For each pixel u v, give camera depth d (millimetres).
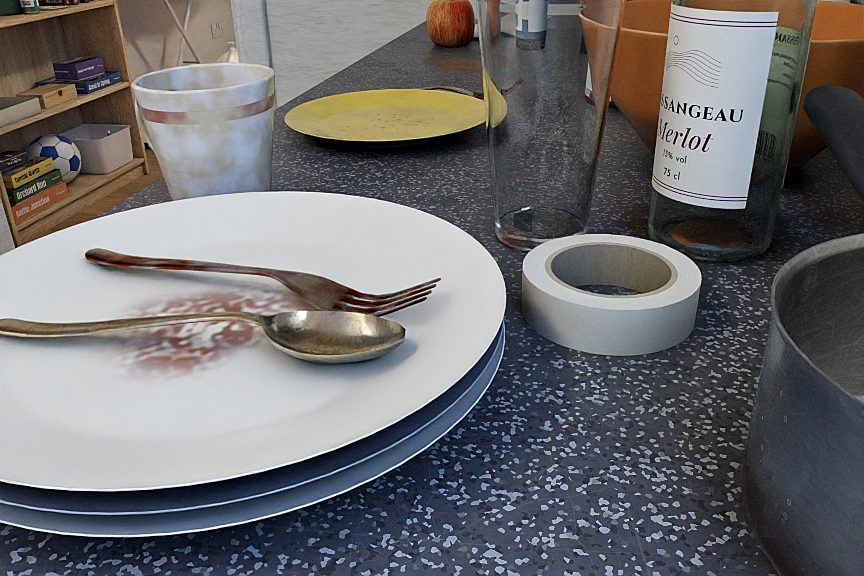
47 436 266
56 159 3063
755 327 380
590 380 342
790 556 228
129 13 3822
